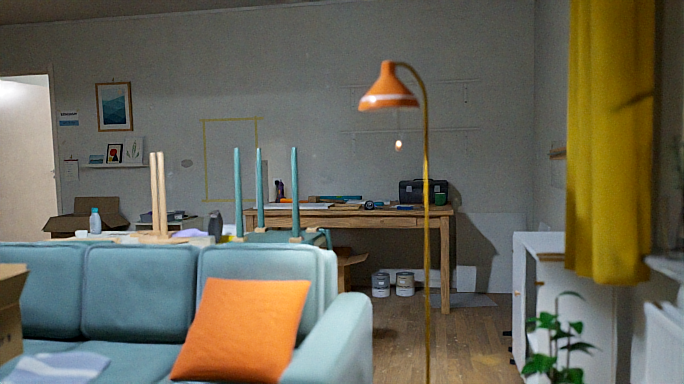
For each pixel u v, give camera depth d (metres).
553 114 3.472
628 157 1.655
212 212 2.600
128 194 4.913
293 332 1.763
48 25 4.921
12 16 4.699
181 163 4.788
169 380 1.725
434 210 3.656
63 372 1.755
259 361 1.662
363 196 4.502
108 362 1.846
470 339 3.205
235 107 4.648
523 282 2.421
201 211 4.791
